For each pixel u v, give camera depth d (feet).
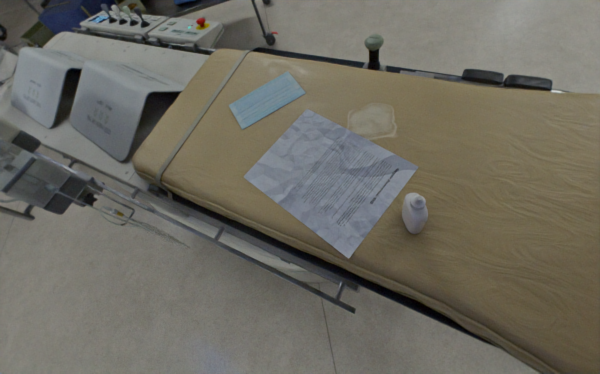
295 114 2.135
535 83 2.069
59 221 6.021
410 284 1.451
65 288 5.226
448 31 5.967
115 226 5.619
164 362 4.239
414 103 1.937
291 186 1.857
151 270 4.991
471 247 1.456
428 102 1.916
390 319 3.830
